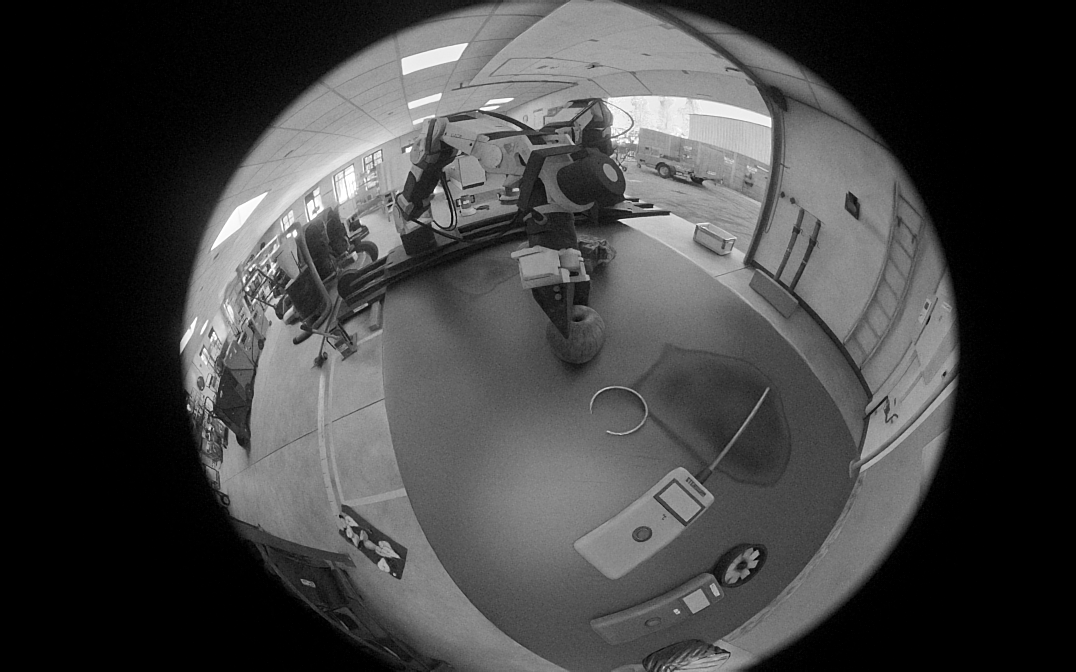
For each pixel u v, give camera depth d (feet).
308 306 4.687
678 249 7.162
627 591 0.441
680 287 1.404
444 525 0.592
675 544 0.556
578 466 0.768
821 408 0.822
